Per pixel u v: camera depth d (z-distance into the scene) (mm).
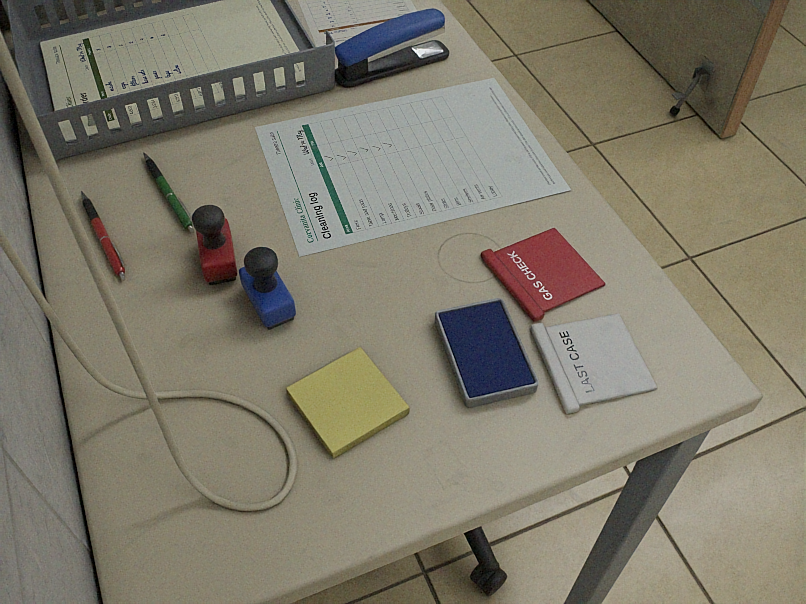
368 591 1316
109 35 1004
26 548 452
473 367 691
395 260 784
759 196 1911
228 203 831
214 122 913
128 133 881
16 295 644
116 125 892
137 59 971
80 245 414
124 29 1012
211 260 742
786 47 2309
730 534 1380
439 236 804
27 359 611
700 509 1409
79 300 749
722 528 1387
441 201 835
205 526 612
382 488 633
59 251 788
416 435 663
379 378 686
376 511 621
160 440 658
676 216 1865
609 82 2187
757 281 1743
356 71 946
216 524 613
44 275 768
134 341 720
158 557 596
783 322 1672
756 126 2077
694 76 2032
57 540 525
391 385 682
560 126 2066
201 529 610
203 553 598
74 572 541
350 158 875
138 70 957
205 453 651
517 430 667
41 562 472
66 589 506
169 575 587
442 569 1340
